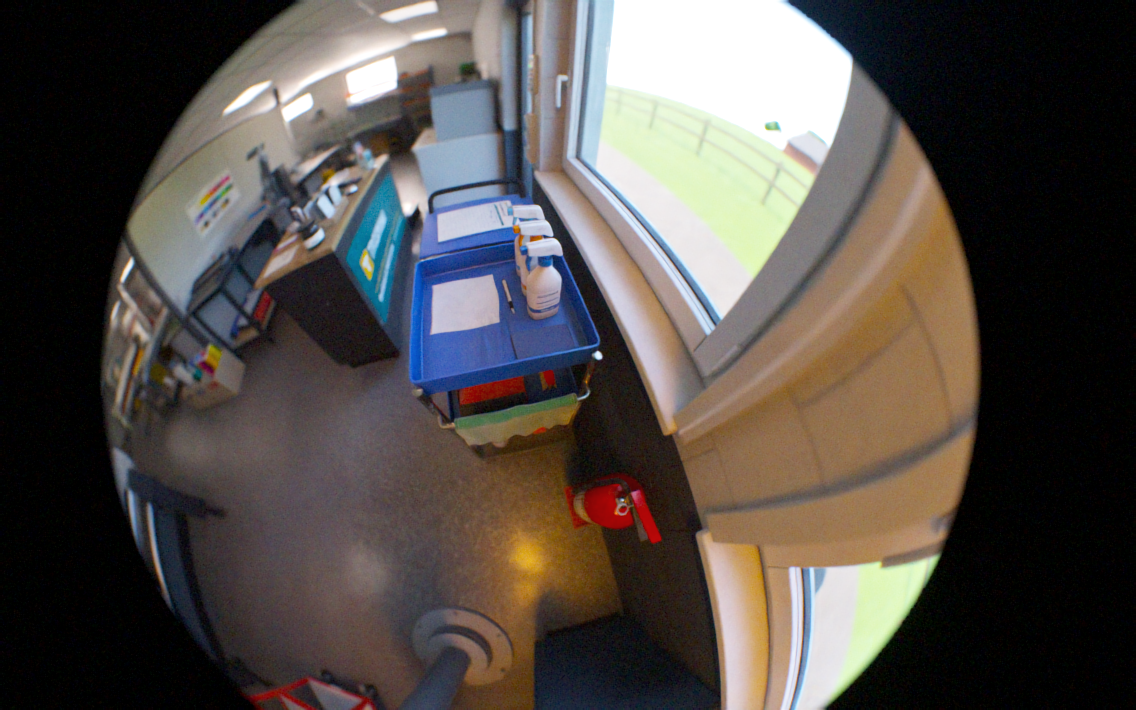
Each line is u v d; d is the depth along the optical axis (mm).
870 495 91
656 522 608
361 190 1108
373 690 541
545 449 1425
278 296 900
